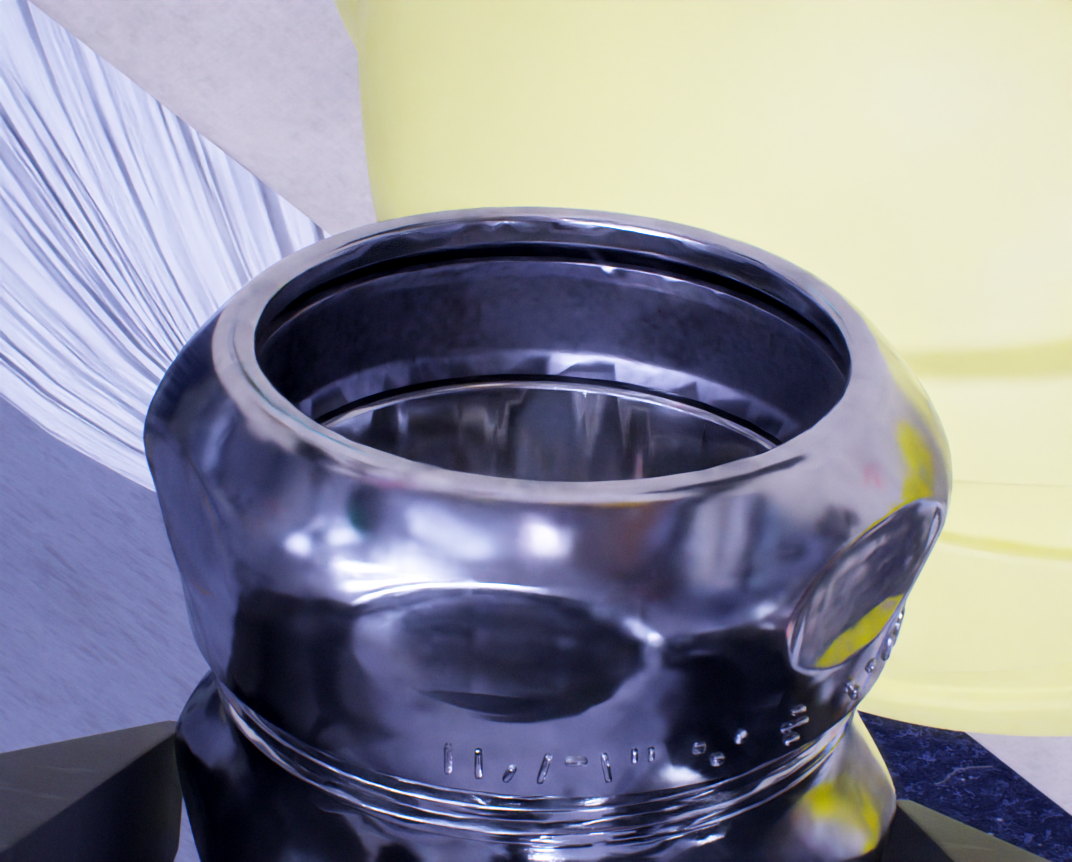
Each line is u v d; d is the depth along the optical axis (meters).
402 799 0.203
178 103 0.689
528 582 0.190
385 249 0.225
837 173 0.440
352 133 0.684
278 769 0.210
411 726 0.197
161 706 2.063
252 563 0.196
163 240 0.982
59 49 0.976
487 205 0.478
